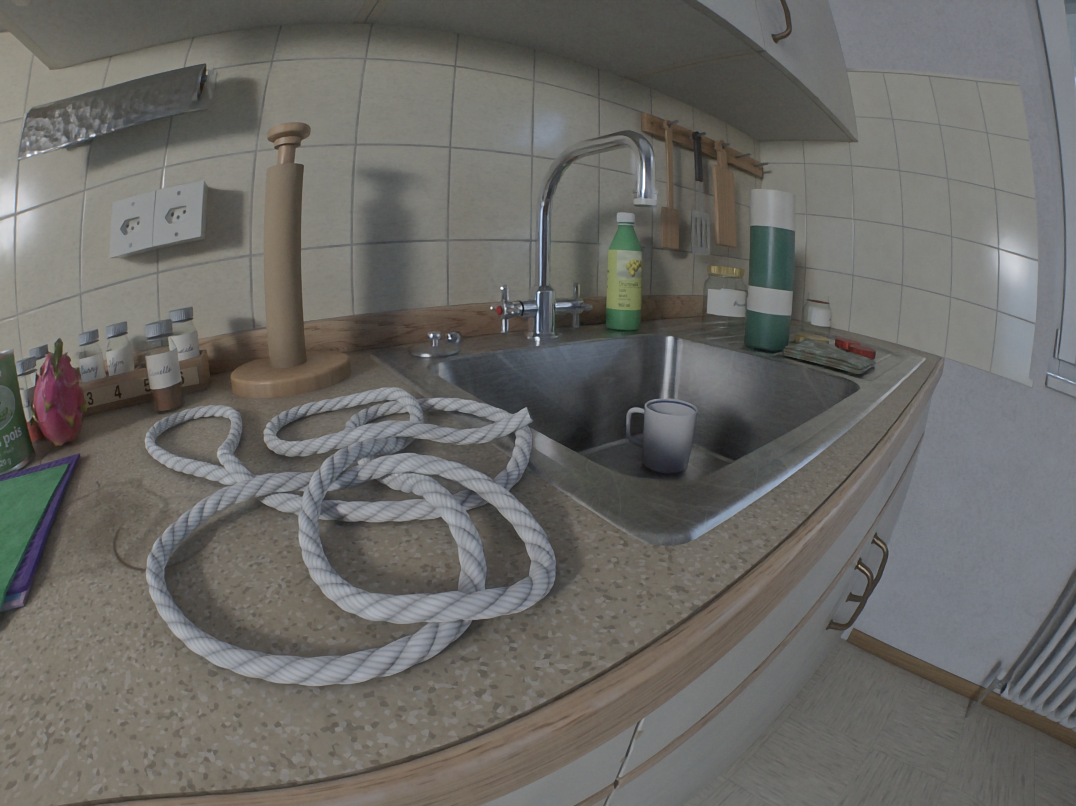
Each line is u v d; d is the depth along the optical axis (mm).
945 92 520
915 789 392
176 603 127
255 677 104
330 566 164
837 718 742
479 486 223
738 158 991
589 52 643
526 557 196
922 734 542
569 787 179
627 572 185
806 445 301
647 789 286
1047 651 327
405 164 590
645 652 139
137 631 101
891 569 910
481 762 95
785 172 1036
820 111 706
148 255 399
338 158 530
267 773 71
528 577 164
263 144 457
